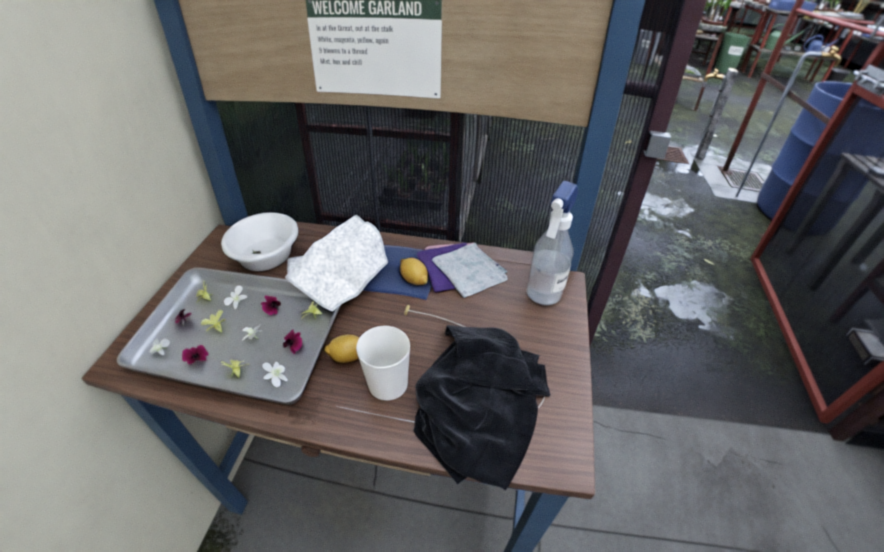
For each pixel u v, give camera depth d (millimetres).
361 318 829
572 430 659
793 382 1578
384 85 764
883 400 1224
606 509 1239
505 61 699
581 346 786
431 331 808
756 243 2285
